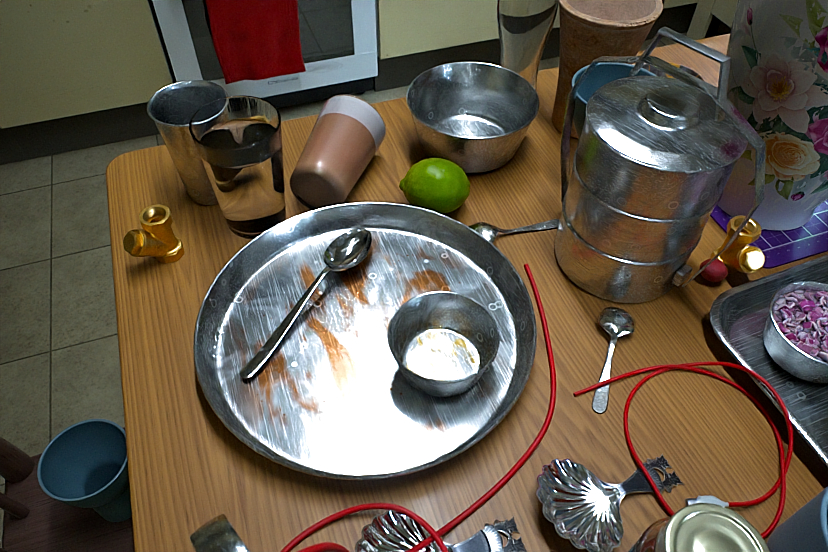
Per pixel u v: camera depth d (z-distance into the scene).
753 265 0.585
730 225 0.596
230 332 0.571
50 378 1.403
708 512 0.350
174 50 1.735
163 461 0.492
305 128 0.768
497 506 0.473
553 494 0.473
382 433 0.509
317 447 0.500
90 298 1.550
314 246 0.640
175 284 0.608
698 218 0.525
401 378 0.542
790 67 0.515
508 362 0.554
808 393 0.538
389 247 0.641
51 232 1.693
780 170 0.591
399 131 0.766
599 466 0.494
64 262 1.625
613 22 0.631
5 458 0.750
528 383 0.542
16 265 1.616
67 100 1.739
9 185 1.811
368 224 0.657
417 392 0.533
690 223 0.524
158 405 0.524
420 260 0.630
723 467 0.495
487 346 0.541
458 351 0.556
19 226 1.706
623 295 0.588
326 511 0.469
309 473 0.460
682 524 0.346
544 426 0.511
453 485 0.483
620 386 0.541
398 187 0.701
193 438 0.505
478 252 0.624
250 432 0.508
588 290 0.602
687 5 2.323
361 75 1.991
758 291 0.590
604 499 0.474
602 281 0.584
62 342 1.466
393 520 0.455
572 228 0.580
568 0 0.690
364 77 2.000
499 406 0.525
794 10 0.490
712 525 0.346
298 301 0.575
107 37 1.657
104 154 1.905
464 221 0.668
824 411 0.527
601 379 0.543
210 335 0.559
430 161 0.643
